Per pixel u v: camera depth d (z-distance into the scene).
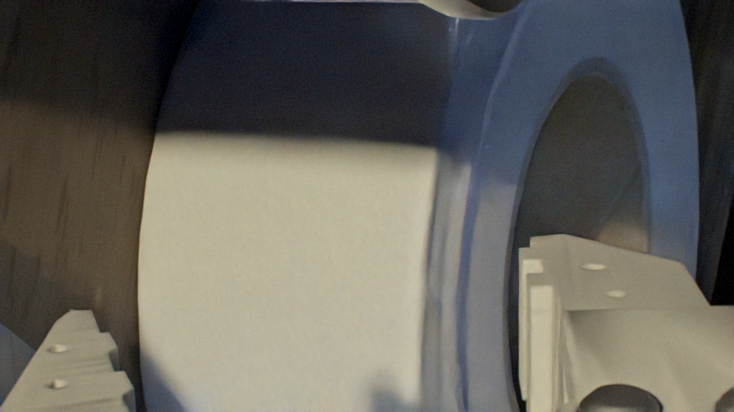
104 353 0.173
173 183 0.305
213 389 0.304
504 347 0.319
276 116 0.300
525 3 0.314
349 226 0.290
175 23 0.314
